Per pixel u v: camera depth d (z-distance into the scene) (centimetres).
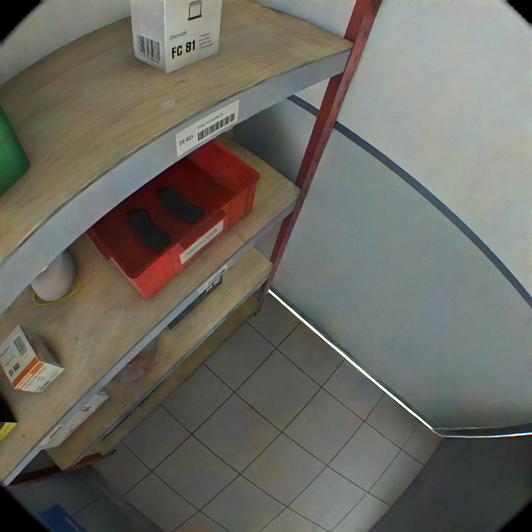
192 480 120.8
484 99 39.3
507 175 45.4
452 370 98.6
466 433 119.8
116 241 62.0
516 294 59.5
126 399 86.2
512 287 59.5
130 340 54.7
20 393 44.7
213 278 64.9
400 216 73.7
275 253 107.5
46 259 22.2
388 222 78.1
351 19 36.0
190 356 136.2
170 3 20.9
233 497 119.9
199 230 54.2
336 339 151.3
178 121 25.7
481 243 60.1
